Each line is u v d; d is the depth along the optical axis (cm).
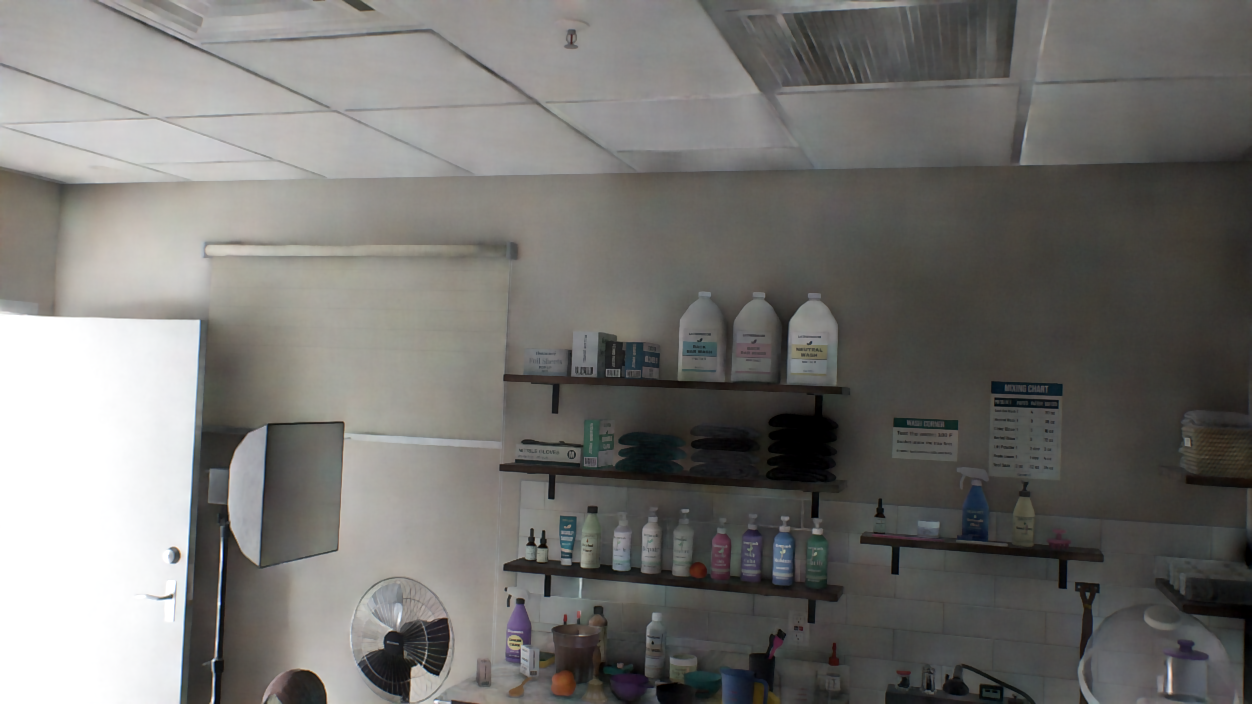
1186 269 337.3
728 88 275.5
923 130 310.3
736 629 372.3
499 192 404.7
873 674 358.7
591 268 393.1
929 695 342.3
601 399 389.8
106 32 250.1
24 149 389.5
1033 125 299.8
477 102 299.2
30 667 431.4
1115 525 339.9
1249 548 325.2
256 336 429.8
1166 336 338.1
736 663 370.2
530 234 400.4
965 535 341.6
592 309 392.3
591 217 393.9
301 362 423.3
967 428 353.7
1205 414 311.2
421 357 408.7
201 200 442.2
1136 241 341.8
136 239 450.5
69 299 458.9
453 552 403.6
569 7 221.4
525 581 395.0
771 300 373.9
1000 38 232.8
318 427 381.0
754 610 370.8
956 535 353.2
